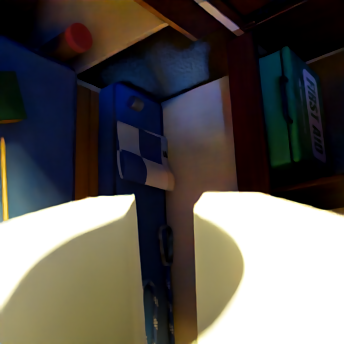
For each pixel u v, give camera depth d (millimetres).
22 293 55
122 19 976
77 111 1028
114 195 972
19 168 792
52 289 65
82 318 75
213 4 835
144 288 957
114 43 978
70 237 69
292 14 875
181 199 1084
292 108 861
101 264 79
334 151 1117
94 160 1038
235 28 913
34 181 811
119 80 1381
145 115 1106
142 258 989
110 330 84
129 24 956
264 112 901
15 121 788
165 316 1012
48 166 844
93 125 1059
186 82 1343
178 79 1353
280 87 856
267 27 914
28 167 807
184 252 1048
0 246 65
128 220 93
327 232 65
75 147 912
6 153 778
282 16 880
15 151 792
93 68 1399
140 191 1031
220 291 76
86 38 1002
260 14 922
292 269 53
